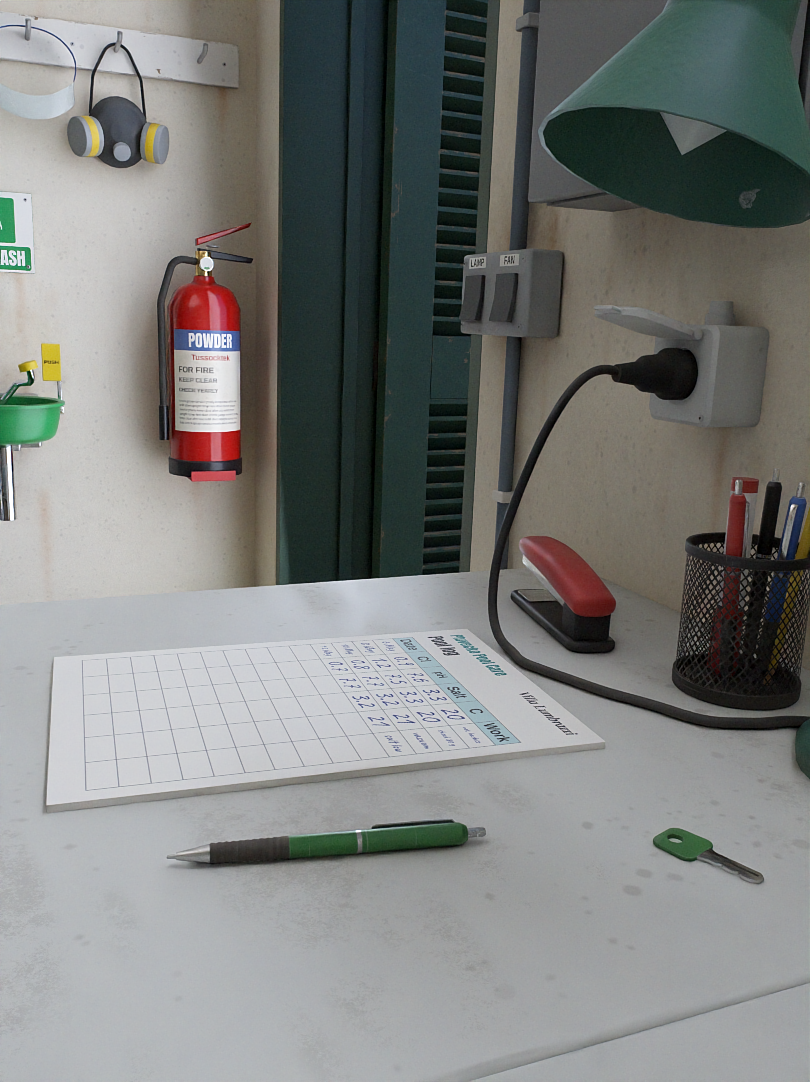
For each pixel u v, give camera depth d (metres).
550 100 0.809
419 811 0.474
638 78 0.349
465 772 0.517
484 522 1.159
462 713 0.584
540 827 0.463
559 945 0.376
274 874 0.416
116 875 0.411
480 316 1.050
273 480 2.049
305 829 0.454
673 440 0.826
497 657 0.684
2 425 1.705
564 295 0.971
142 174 1.968
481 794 0.494
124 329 2.020
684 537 0.819
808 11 0.579
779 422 0.712
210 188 2.023
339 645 0.696
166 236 2.011
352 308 1.966
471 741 0.545
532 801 0.488
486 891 0.409
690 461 0.807
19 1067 0.305
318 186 1.899
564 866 0.431
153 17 1.913
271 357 2.013
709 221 0.439
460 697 0.608
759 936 0.386
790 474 0.705
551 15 0.801
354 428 2.024
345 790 0.492
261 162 2.006
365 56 1.878
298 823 0.459
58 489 2.040
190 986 0.345
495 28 1.072
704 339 0.711
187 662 0.651
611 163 0.435
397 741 0.541
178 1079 0.303
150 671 0.632
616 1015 0.339
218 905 0.393
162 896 0.397
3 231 1.892
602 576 0.935
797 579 0.631
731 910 0.403
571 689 0.641
